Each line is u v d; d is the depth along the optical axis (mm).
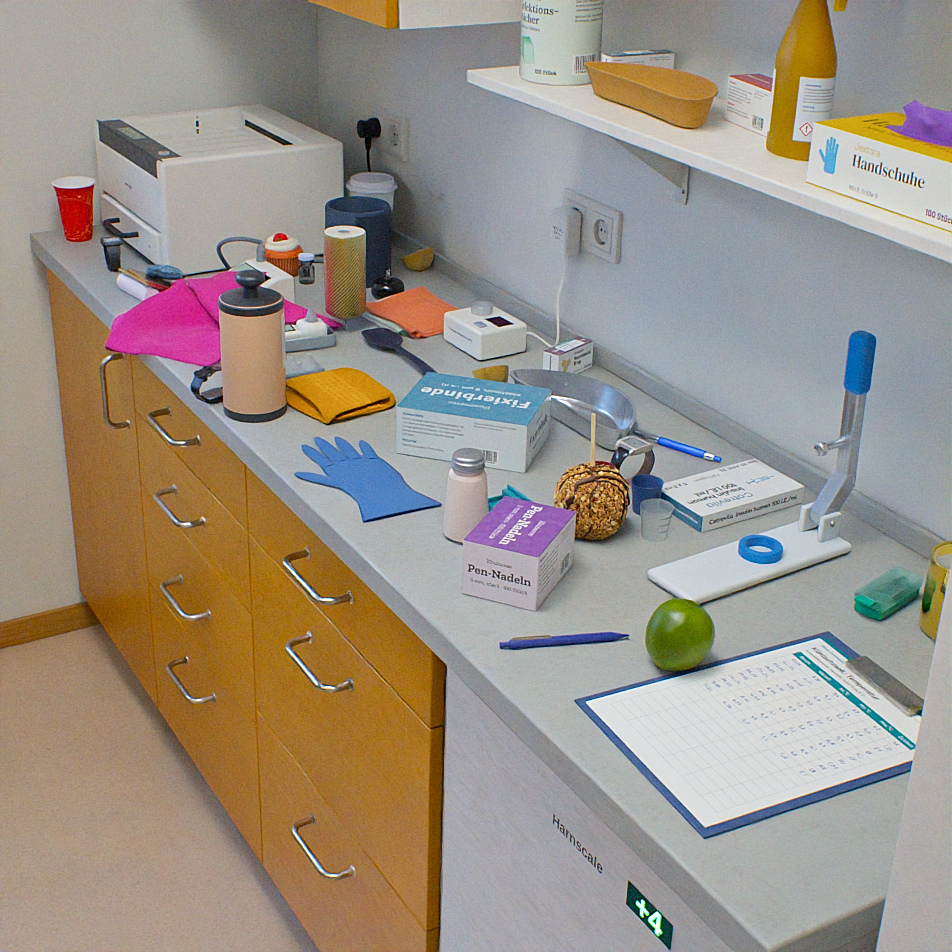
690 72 2015
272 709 2226
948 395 1730
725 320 2056
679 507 1841
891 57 1701
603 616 1636
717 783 1369
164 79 2876
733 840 1304
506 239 2520
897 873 1164
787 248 1918
